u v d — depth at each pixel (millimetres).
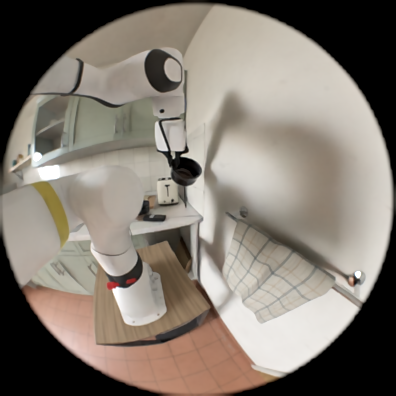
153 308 163
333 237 69
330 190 78
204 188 520
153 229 473
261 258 159
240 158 272
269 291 129
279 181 175
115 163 743
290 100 91
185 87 537
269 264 146
